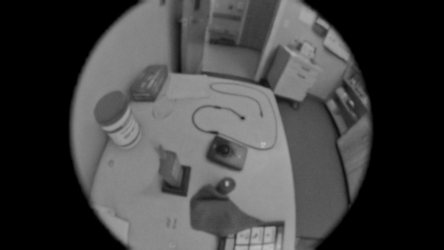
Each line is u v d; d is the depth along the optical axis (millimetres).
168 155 224
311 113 1916
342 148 1357
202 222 299
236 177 403
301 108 1929
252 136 507
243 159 425
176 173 268
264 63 1812
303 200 1043
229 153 420
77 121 226
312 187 1137
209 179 387
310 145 1489
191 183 370
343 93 1620
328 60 1475
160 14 521
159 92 577
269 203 360
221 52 2701
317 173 1249
